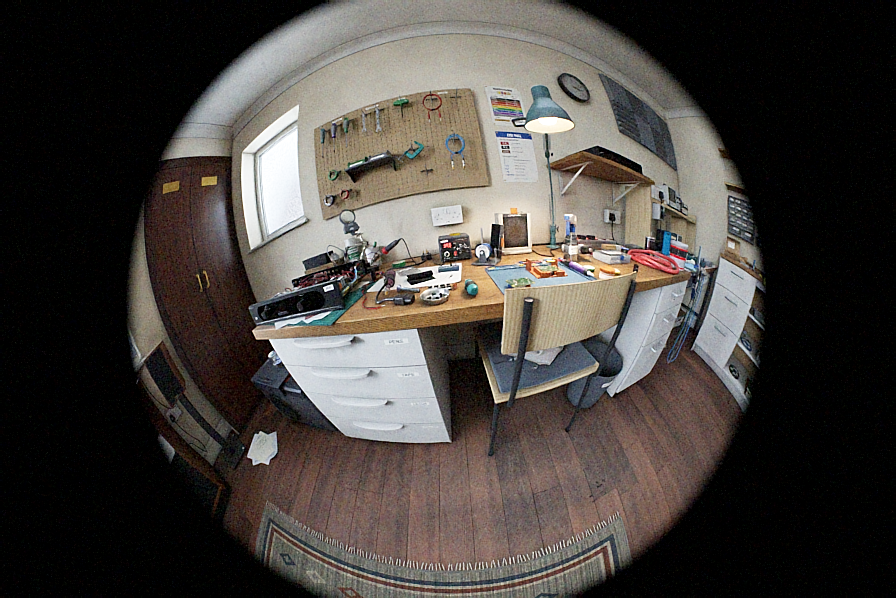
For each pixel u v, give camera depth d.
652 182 0.415
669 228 0.763
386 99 0.546
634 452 0.337
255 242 0.884
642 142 0.456
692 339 0.591
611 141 0.566
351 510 0.364
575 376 0.462
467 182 0.771
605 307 0.312
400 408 0.541
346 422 0.619
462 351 1.216
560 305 0.301
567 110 0.528
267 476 0.348
